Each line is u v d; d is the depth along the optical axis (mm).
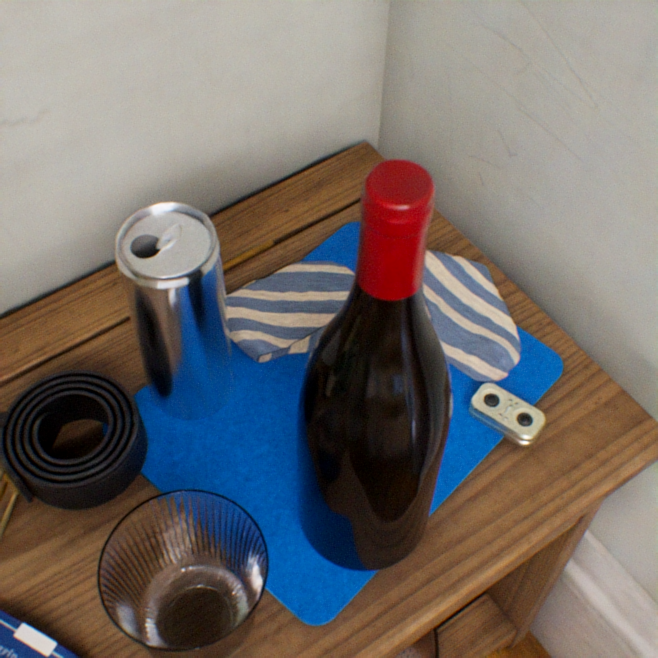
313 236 746
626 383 730
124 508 611
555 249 724
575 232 694
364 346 426
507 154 717
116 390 613
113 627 567
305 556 590
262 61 712
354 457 468
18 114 614
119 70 638
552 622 995
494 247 793
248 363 671
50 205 685
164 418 644
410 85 781
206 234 537
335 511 521
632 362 712
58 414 616
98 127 662
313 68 751
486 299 706
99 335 695
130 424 601
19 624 547
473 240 815
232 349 678
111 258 763
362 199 370
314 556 590
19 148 633
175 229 539
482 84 702
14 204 664
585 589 896
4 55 578
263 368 669
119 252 523
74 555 592
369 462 469
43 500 602
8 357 675
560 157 668
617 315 700
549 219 712
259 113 749
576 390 670
